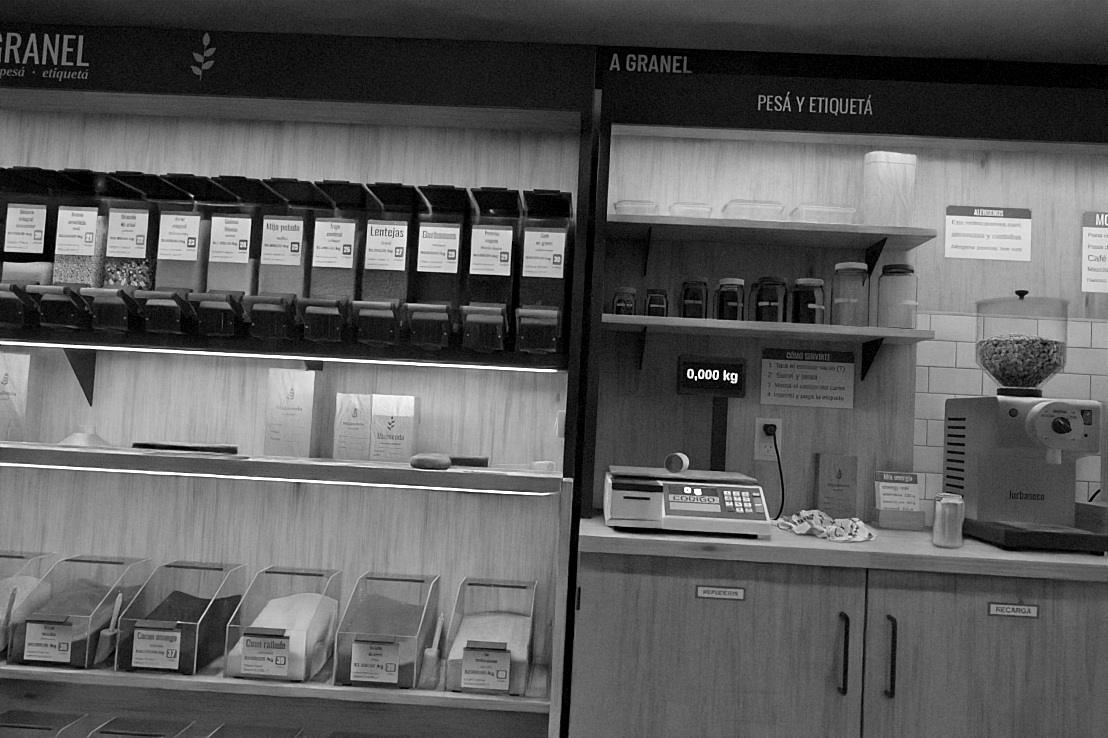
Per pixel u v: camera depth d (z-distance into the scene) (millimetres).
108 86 2187
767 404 2517
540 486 2122
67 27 2198
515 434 2535
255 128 2610
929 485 2488
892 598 1914
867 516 2491
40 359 2519
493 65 2160
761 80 2285
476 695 2203
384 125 2598
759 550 1910
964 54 2535
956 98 2266
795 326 2318
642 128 2506
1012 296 2513
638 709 1918
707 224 2341
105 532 2556
